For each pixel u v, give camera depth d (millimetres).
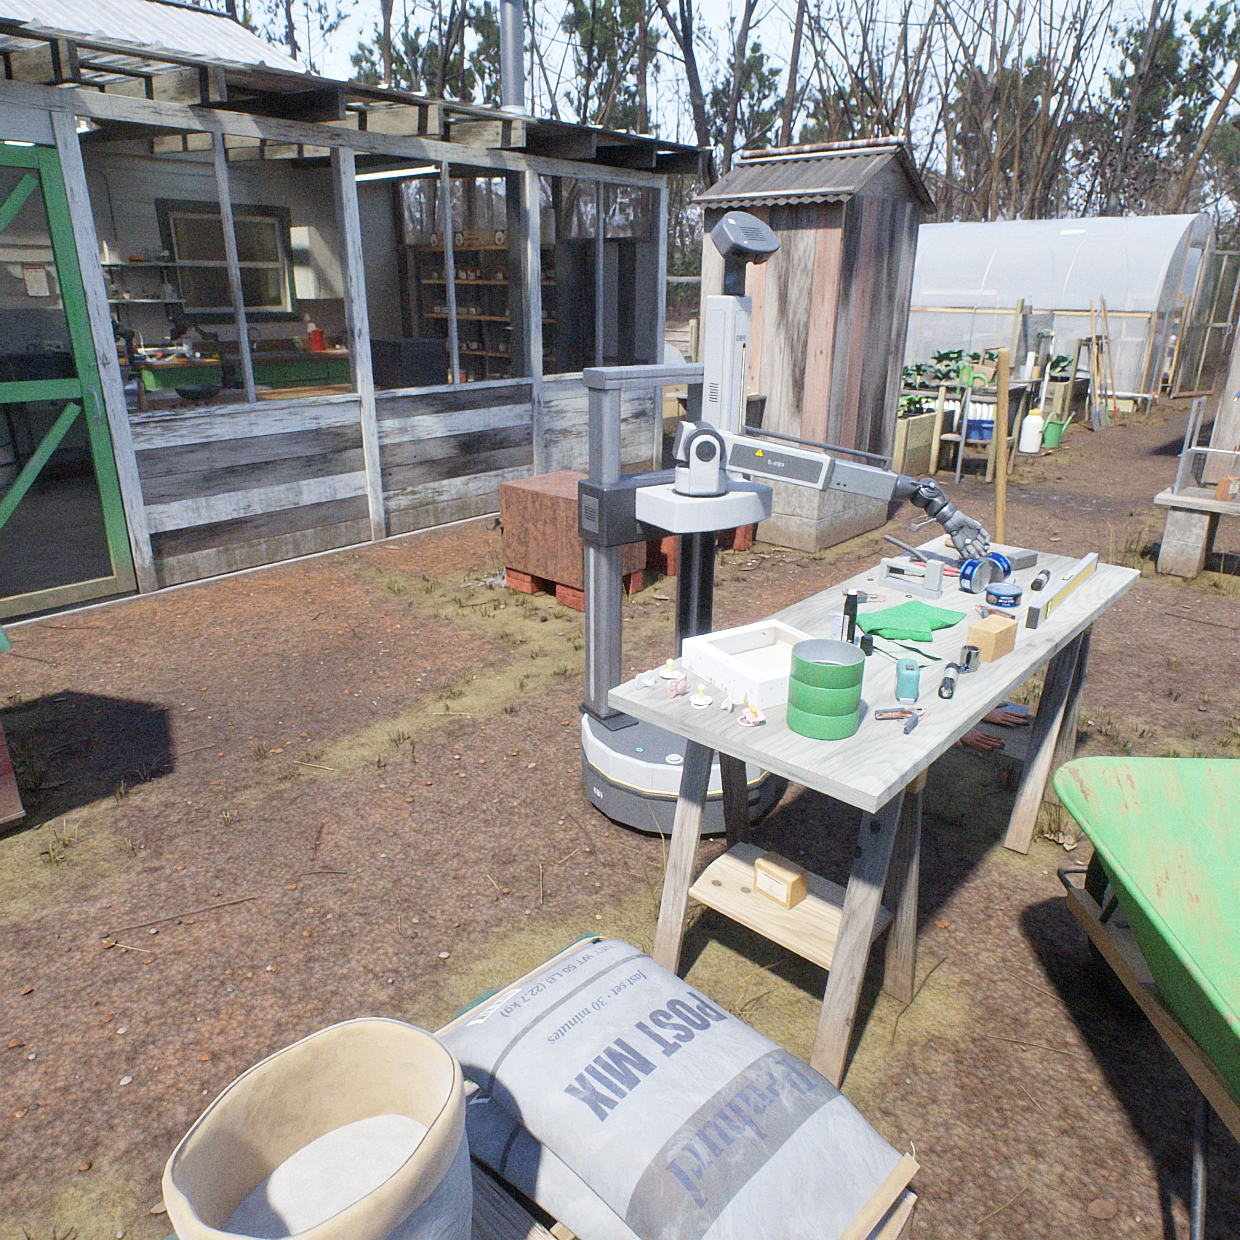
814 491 5318
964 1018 1996
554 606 4493
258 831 2649
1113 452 8846
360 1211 1011
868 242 5048
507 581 4767
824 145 5218
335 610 4429
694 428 2404
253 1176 1208
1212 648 4053
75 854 2535
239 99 5160
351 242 5001
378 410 5398
